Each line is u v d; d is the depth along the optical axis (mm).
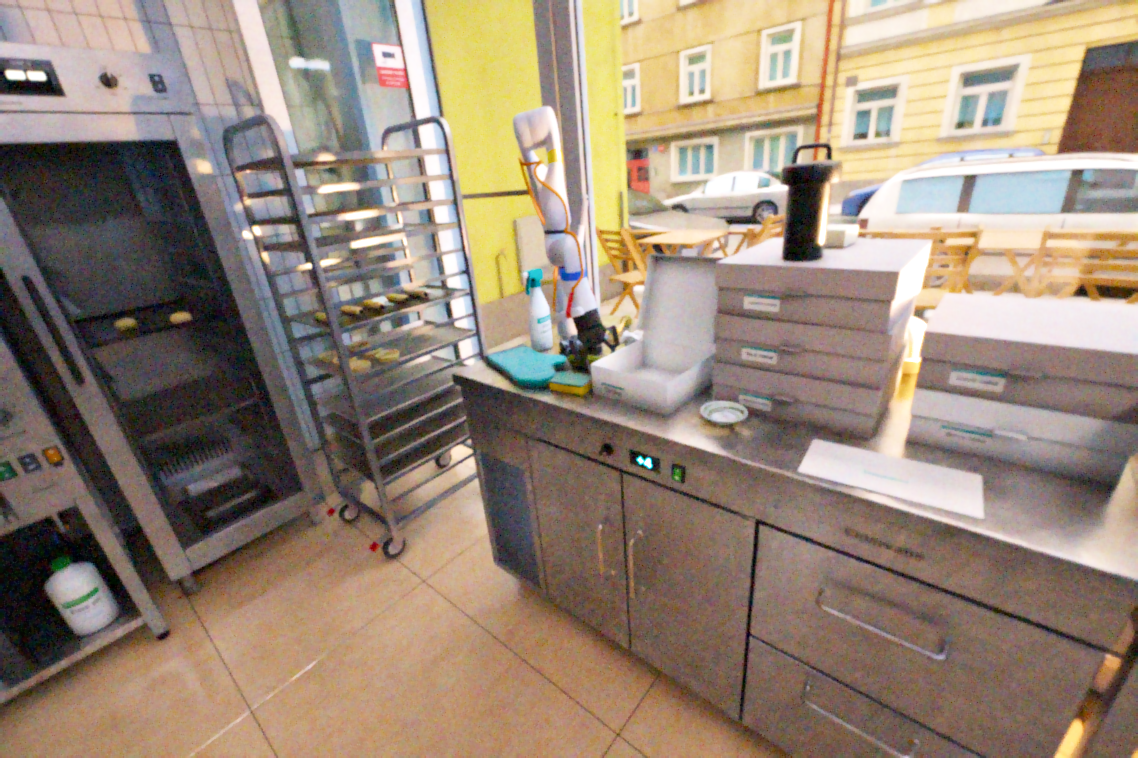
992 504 736
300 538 2187
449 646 1604
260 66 1869
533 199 1394
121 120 1470
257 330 1858
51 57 1344
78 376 1470
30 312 1407
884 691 894
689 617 1172
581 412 1149
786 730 1094
